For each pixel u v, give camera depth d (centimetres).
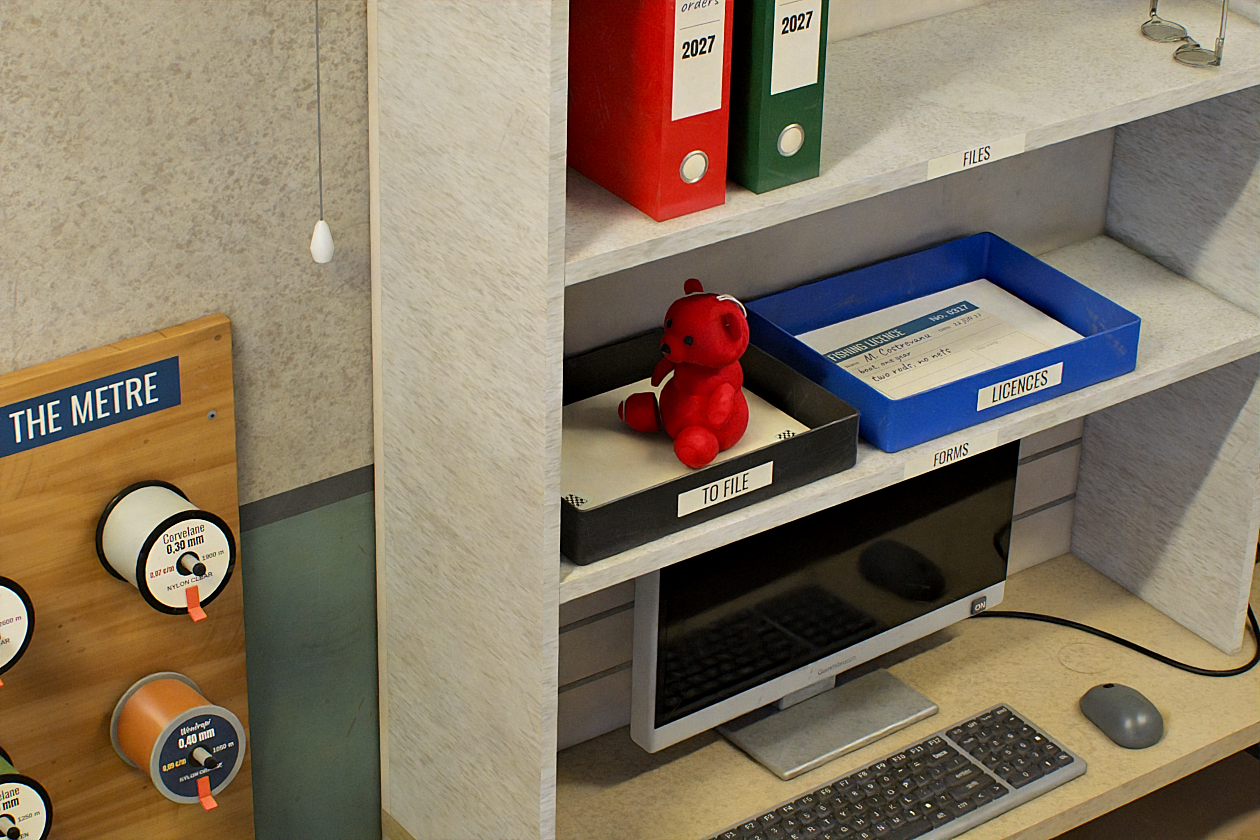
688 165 262.9
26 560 269.8
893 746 323.0
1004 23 307.0
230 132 266.3
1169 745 323.9
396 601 295.8
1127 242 335.2
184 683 284.3
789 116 267.5
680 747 322.2
